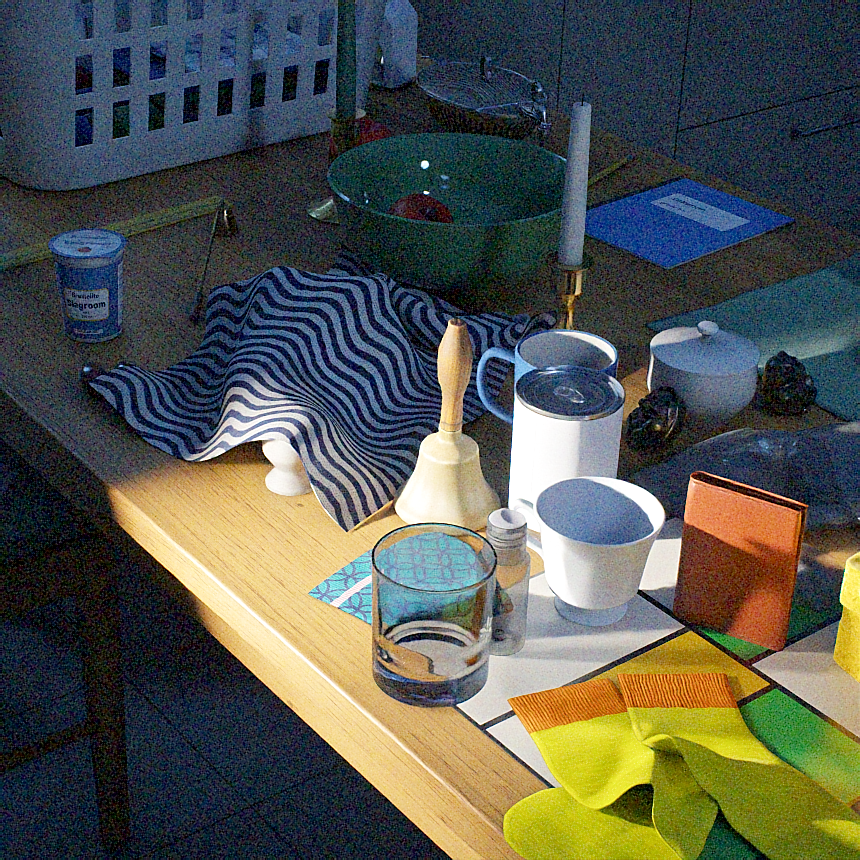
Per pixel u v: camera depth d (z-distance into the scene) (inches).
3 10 67.30
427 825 44.86
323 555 48.74
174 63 72.47
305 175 75.33
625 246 68.99
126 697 89.46
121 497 51.27
